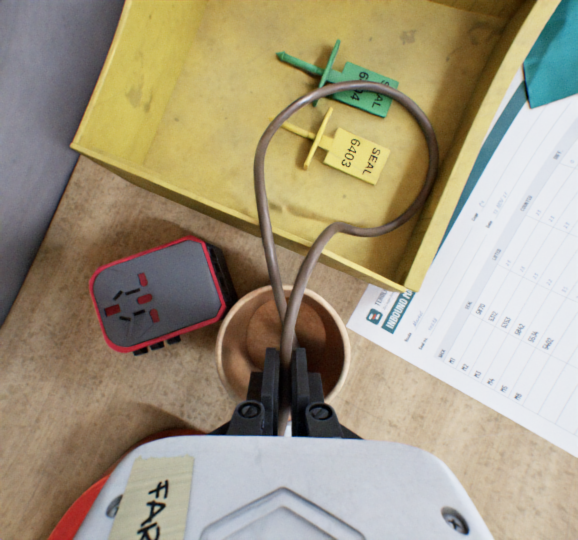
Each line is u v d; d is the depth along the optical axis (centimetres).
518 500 24.1
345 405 24.9
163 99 25.6
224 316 22.0
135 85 22.3
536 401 24.1
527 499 24.0
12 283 26.7
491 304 24.6
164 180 20.3
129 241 26.5
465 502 9.6
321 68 24.8
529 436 24.1
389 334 24.9
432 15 25.2
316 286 25.4
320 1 25.8
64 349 26.4
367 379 24.9
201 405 25.6
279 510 9.1
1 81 20.9
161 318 20.8
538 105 24.9
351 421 24.9
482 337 24.5
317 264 25.5
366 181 24.7
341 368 19.7
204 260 20.8
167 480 9.8
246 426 13.6
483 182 25.0
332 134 25.3
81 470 25.9
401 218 23.8
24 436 26.3
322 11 25.8
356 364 25.0
